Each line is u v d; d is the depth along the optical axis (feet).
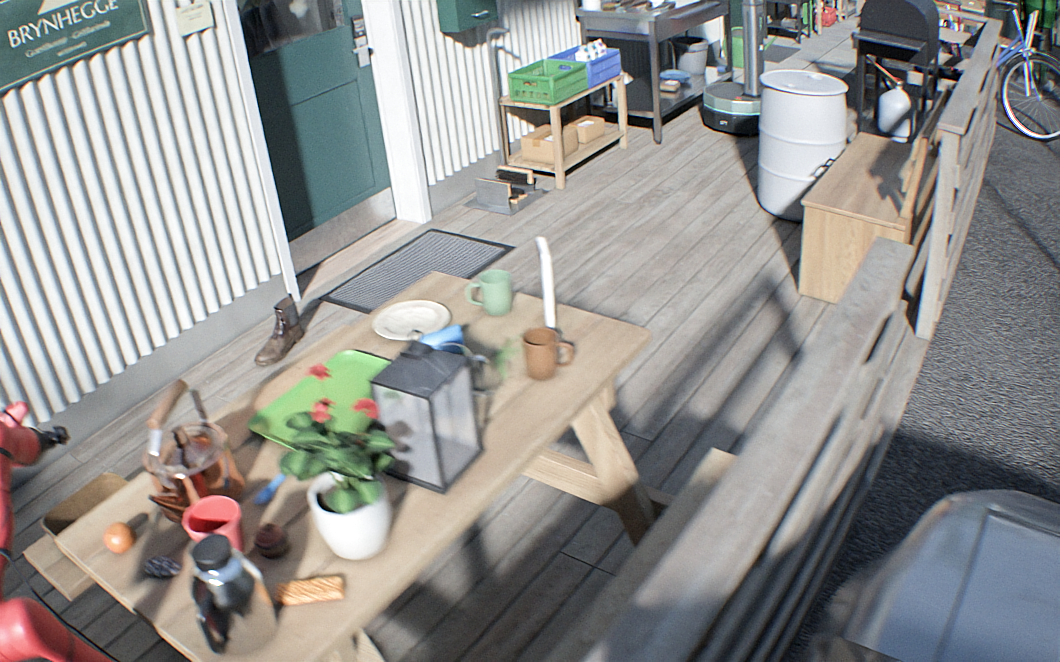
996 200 13.598
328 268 14.103
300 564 5.175
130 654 7.899
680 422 9.615
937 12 14.065
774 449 4.394
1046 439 8.253
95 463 10.574
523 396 6.250
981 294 10.963
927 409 9.091
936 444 8.580
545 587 7.950
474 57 14.781
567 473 7.253
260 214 12.259
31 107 8.916
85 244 10.191
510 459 5.702
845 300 5.504
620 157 16.640
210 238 11.666
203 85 10.701
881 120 15.388
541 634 7.503
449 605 7.946
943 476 8.157
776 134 12.711
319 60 12.778
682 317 11.418
